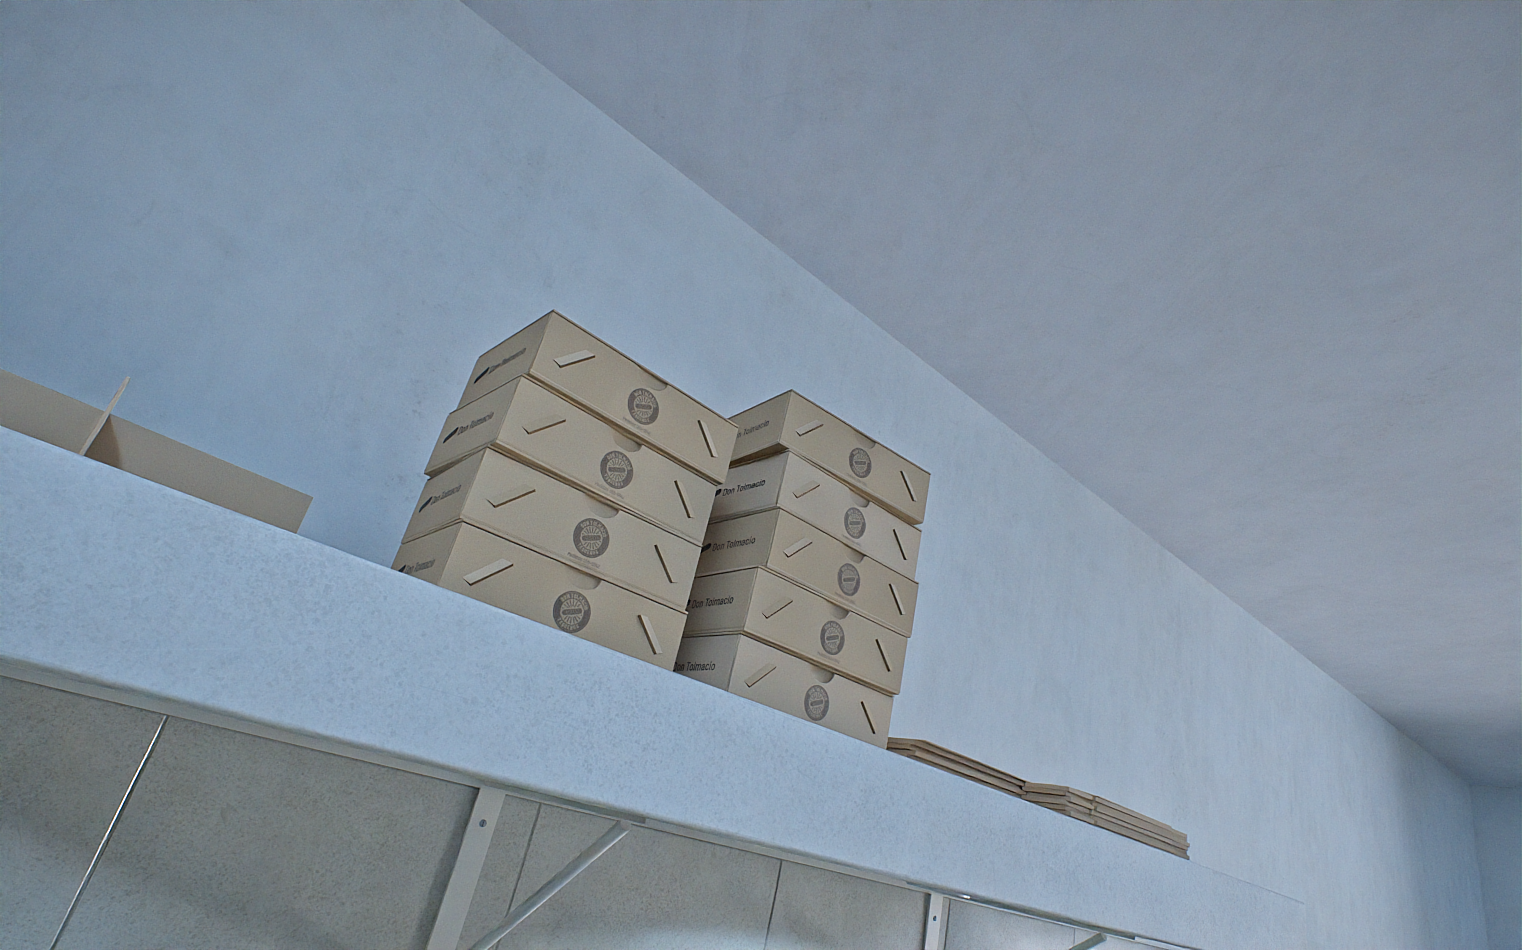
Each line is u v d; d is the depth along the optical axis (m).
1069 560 2.090
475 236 1.200
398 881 0.996
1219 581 2.576
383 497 1.053
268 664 0.444
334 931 0.944
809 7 1.139
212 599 0.433
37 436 0.505
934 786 0.763
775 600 0.726
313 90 1.088
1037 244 1.449
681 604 0.683
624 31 1.239
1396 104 1.084
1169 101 1.150
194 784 0.887
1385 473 1.851
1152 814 2.129
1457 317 1.392
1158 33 1.067
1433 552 2.124
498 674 0.522
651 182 1.431
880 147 1.331
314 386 1.025
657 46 1.250
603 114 1.390
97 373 0.888
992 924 1.671
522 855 1.095
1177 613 2.423
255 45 1.052
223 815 0.898
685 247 1.454
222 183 0.999
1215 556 2.421
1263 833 2.531
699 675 0.721
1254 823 2.503
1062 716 1.946
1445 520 1.974
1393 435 1.720
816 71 1.229
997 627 1.844
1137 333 1.604
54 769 0.818
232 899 0.890
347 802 0.976
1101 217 1.363
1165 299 1.503
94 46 0.940
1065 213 1.372
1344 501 1.995
